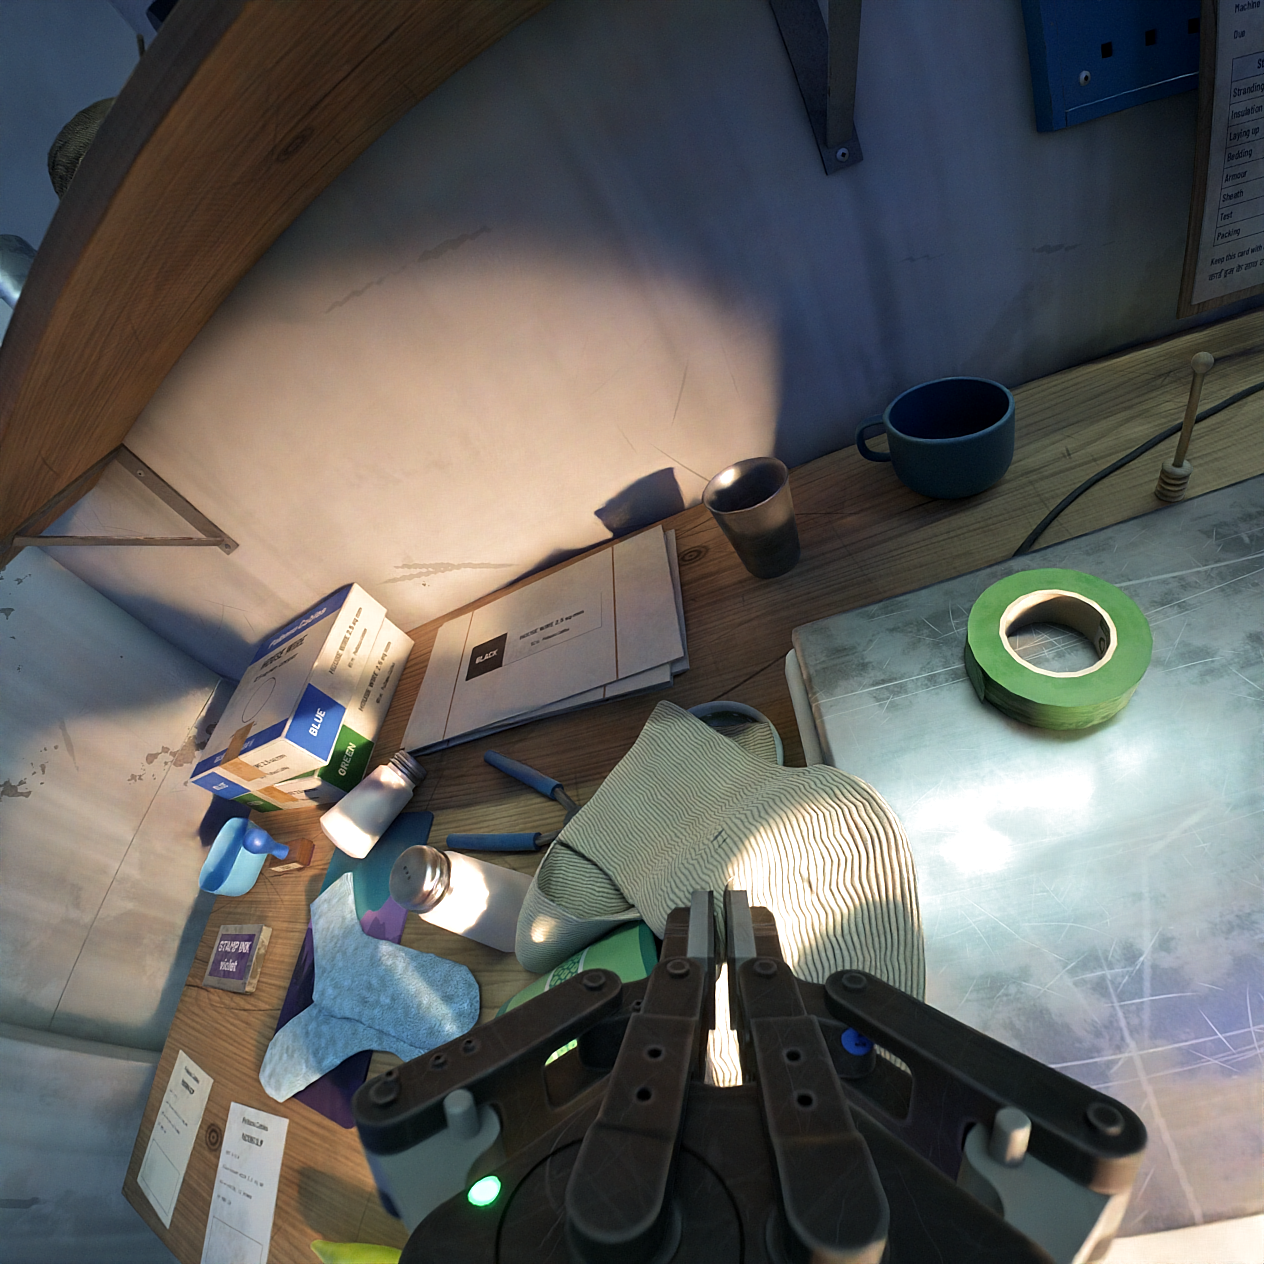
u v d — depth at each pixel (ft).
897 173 0.946
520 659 1.635
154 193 0.523
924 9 0.670
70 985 1.532
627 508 1.792
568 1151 0.190
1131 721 0.450
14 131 0.729
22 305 0.540
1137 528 0.562
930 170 0.927
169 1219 0.913
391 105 0.798
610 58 0.813
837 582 1.237
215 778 1.689
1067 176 0.867
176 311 0.979
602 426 1.550
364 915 1.322
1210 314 1.023
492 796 1.386
